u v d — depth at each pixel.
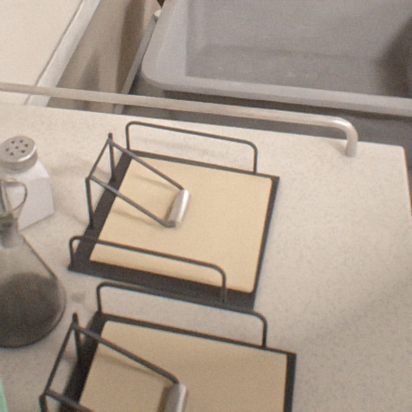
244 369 0.660
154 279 0.753
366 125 1.191
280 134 0.939
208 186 0.849
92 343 0.697
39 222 0.824
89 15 1.516
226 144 0.924
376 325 0.717
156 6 2.273
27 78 1.212
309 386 0.668
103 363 0.666
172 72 1.321
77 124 0.959
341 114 1.184
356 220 0.822
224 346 0.677
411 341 0.704
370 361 0.687
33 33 1.220
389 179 0.873
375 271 0.767
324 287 0.751
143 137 0.937
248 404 0.635
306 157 0.904
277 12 1.487
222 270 0.708
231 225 0.802
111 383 0.651
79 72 1.505
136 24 2.007
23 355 0.695
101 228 0.808
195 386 0.647
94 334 0.635
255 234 0.792
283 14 1.486
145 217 0.812
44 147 0.924
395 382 0.672
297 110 1.195
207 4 1.507
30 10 1.198
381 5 1.443
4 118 0.972
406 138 1.194
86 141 0.932
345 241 0.798
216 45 1.539
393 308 0.732
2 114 0.979
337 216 0.827
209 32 1.532
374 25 1.462
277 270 0.768
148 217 0.812
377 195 0.852
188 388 0.646
